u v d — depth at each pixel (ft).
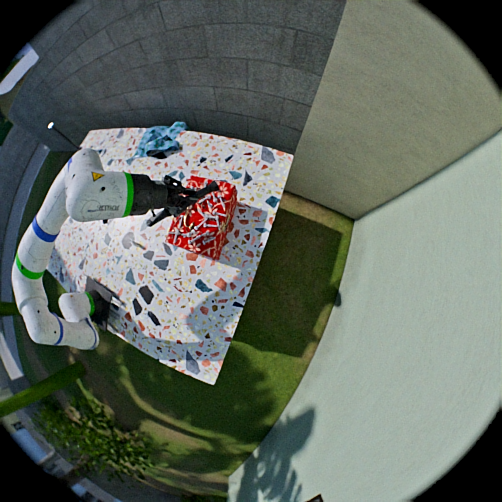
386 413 1.294
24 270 0.675
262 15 0.762
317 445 2.031
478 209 0.832
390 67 0.801
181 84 2.251
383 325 2.548
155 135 2.838
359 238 4.665
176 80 2.146
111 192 0.843
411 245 2.426
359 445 1.213
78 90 1.849
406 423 0.816
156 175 2.864
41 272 0.883
